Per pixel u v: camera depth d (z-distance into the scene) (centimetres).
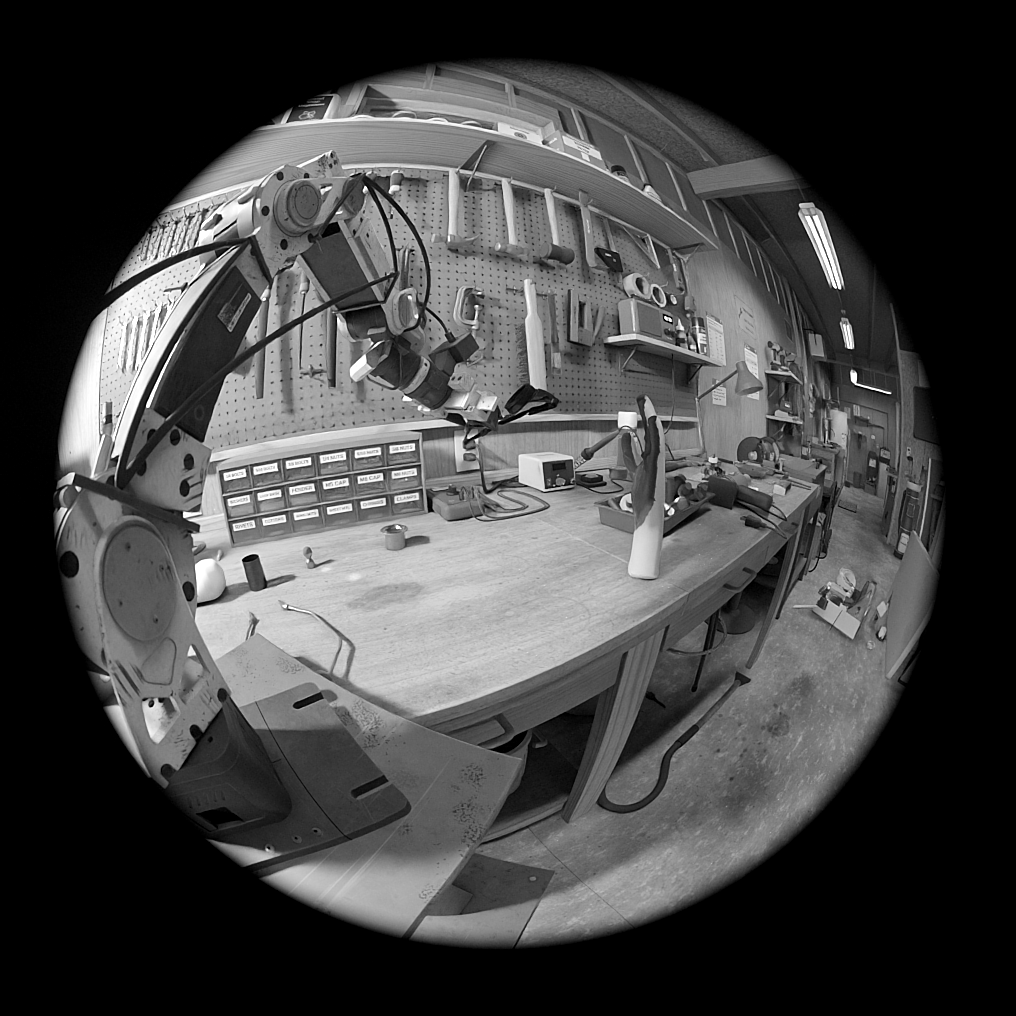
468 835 10.4
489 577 46.2
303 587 42.3
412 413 83.6
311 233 15.1
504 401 94.8
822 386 384.9
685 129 66.4
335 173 13.9
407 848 9.0
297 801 9.6
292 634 31.8
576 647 31.3
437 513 74.1
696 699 109.9
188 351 8.2
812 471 128.1
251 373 61.0
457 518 68.8
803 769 46.4
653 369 121.0
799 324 261.8
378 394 78.3
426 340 80.2
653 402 124.6
